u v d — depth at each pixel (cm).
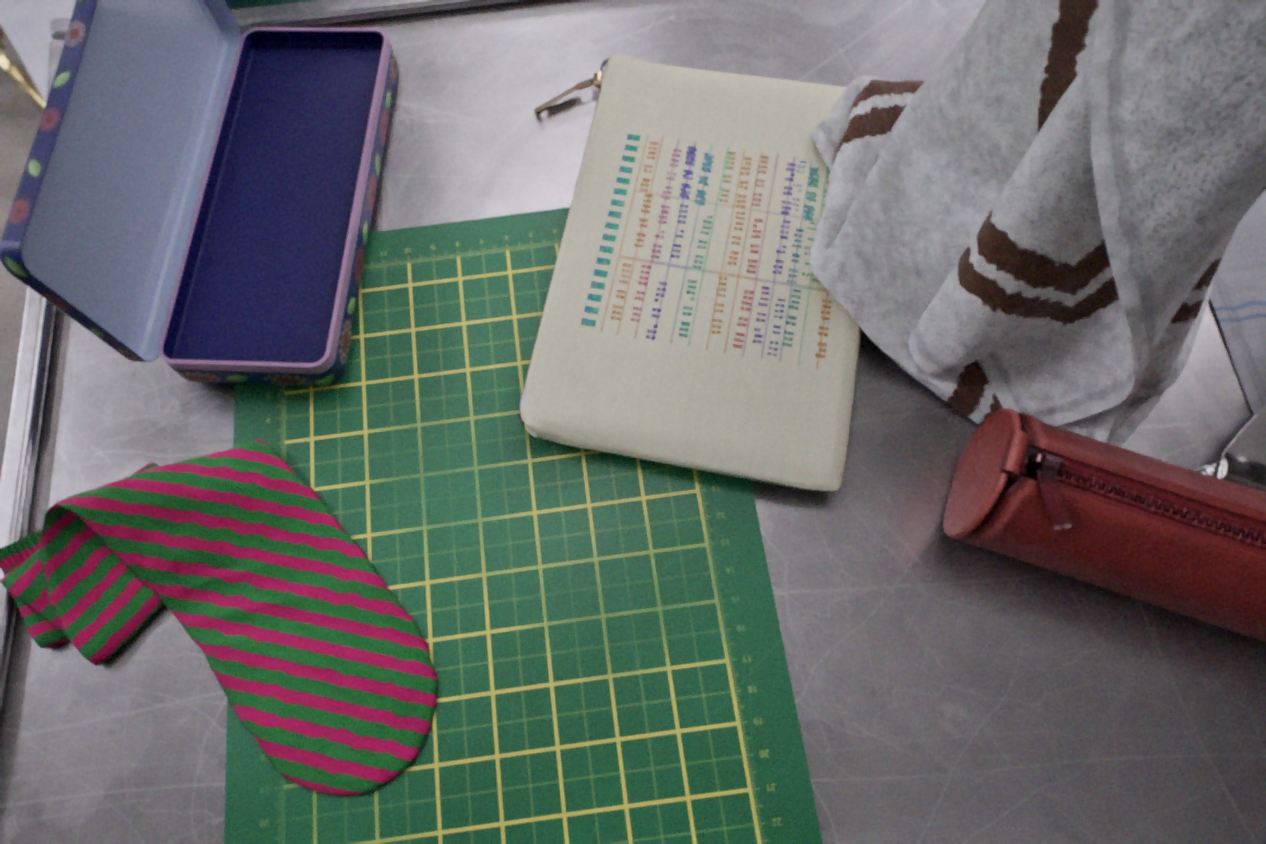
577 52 44.0
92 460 37.5
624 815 31.7
